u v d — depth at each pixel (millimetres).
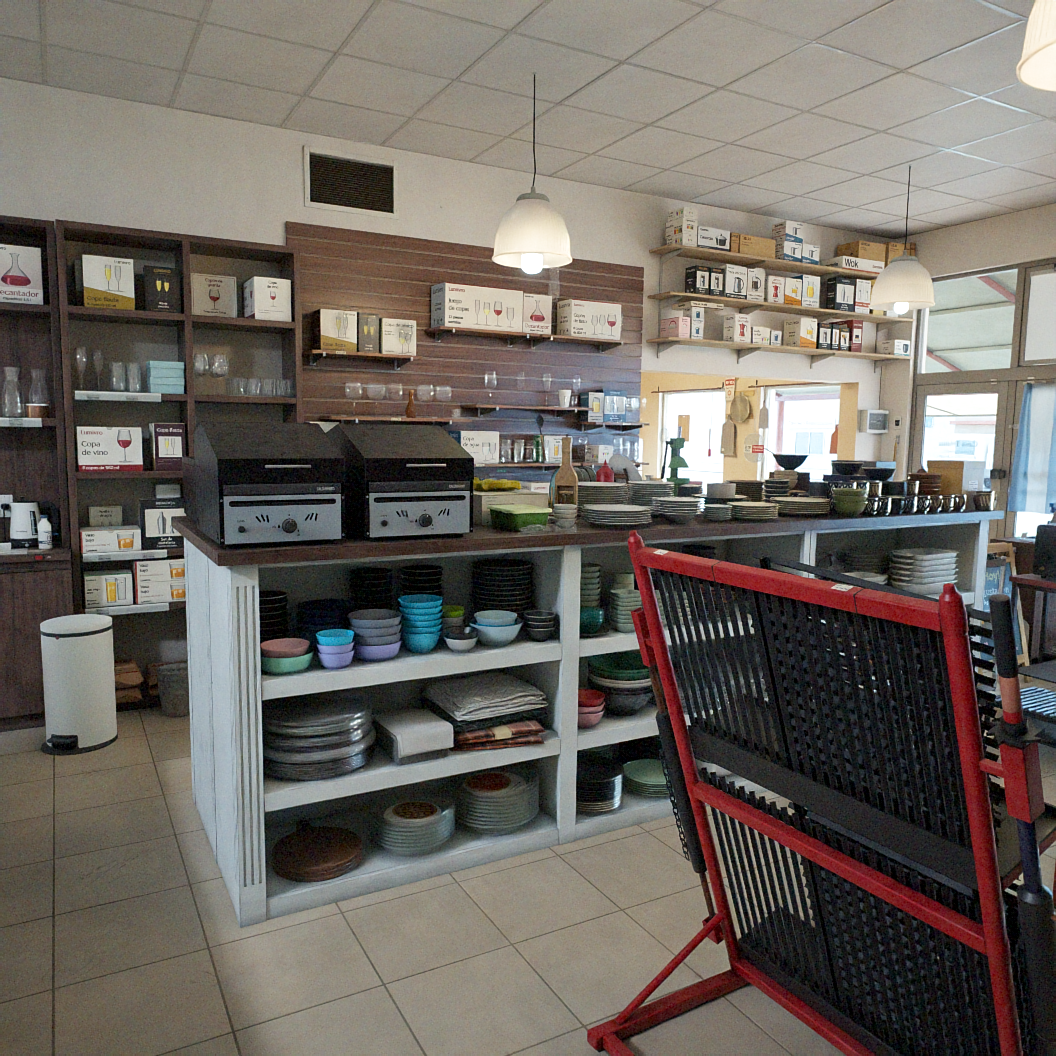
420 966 2438
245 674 2537
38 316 4414
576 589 3076
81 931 2584
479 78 4235
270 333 5053
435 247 5480
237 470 2462
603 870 2987
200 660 3139
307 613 2848
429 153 5394
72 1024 2182
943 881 1684
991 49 3846
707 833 2228
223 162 4837
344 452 2836
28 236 4409
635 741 3707
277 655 2623
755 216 6753
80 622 4019
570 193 5932
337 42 3865
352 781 2741
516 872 2965
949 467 4237
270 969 2415
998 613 1263
